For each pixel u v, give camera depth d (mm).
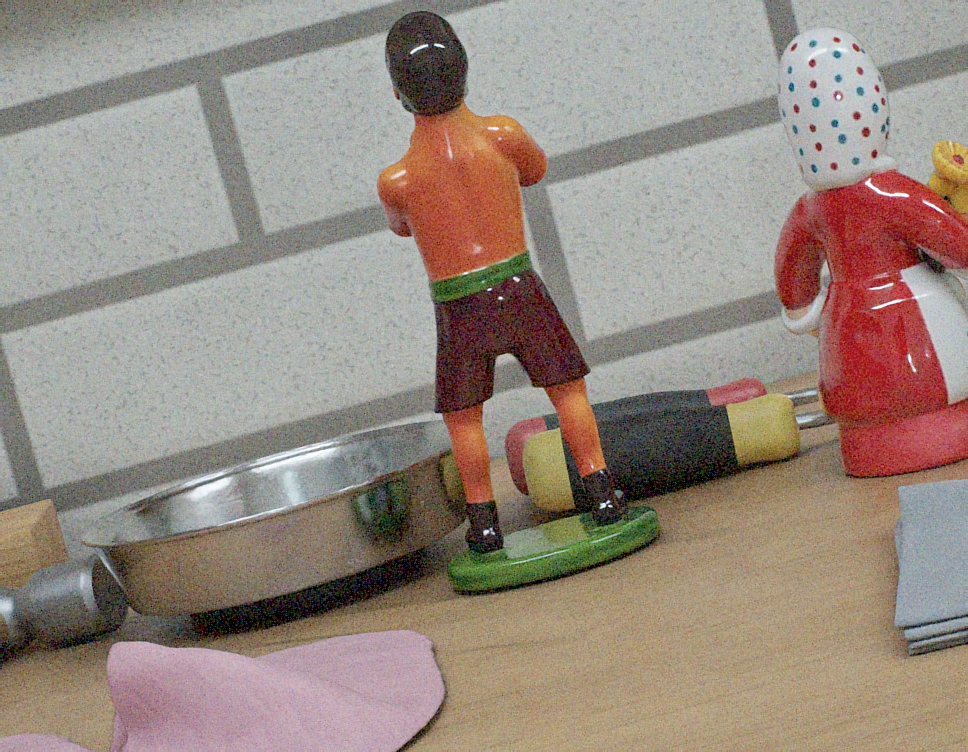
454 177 836
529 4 1127
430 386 1144
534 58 1130
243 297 1137
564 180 1136
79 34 1122
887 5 1132
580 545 841
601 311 1143
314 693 690
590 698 677
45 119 1126
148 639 934
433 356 1143
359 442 1010
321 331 1140
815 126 856
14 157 1127
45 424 1141
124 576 911
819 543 789
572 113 1133
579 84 1132
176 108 1127
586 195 1137
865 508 822
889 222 855
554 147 1134
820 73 852
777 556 787
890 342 855
